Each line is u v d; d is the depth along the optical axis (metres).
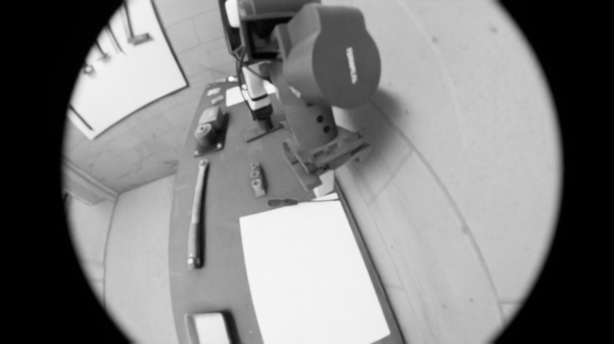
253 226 0.401
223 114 0.676
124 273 0.818
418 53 0.113
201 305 0.268
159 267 0.952
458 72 0.084
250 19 0.083
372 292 0.302
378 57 0.086
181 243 0.357
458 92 0.092
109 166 1.000
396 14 0.111
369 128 0.249
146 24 0.432
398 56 0.138
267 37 0.107
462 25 0.061
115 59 0.451
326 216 0.418
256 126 0.617
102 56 0.355
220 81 0.923
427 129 0.138
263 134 0.594
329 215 0.420
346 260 0.351
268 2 0.085
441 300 0.138
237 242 0.374
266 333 0.247
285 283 0.320
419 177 0.167
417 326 0.187
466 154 0.101
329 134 0.174
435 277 0.153
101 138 0.758
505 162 0.067
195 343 0.194
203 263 0.333
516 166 0.059
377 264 0.340
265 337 0.240
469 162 0.100
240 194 0.456
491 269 0.077
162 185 1.462
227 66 0.941
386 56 0.155
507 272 0.060
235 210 0.426
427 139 0.142
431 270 0.161
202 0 0.514
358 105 0.097
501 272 0.066
